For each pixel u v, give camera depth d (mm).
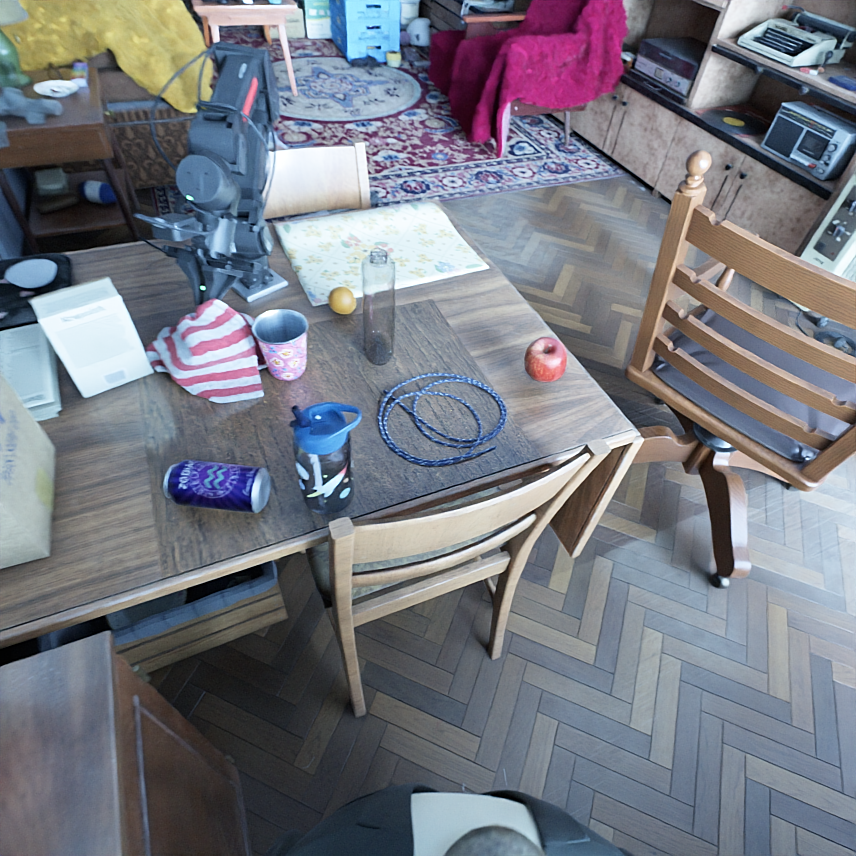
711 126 2602
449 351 972
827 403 1067
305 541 713
